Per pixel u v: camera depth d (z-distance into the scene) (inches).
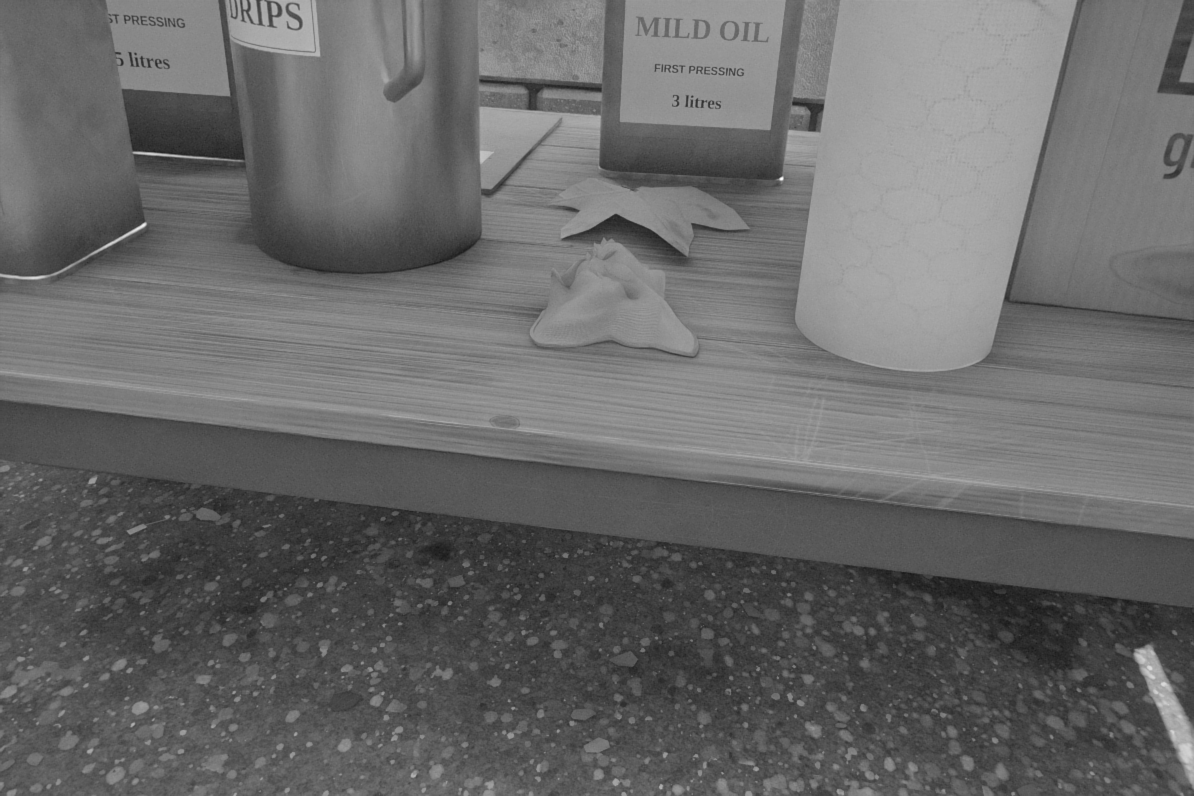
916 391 21.04
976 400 20.80
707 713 26.84
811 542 19.50
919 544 19.15
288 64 23.08
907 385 21.26
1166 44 22.06
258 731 25.76
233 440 20.49
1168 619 30.81
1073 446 19.35
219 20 30.59
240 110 24.99
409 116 23.94
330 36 22.64
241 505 34.13
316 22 22.49
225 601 29.96
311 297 24.07
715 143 32.42
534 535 33.29
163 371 20.60
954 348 21.70
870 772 25.35
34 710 26.09
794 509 19.22
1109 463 18.86
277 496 34.66
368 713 26.41
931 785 25.07
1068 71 22.64
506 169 32.89
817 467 18.53
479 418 19.44
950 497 18.39
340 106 23.36
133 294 23.80
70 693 26.63
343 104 23.34
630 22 30.87
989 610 30.87
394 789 24.38
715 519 19.59
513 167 33.22
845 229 21.25
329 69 22.97
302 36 22.67
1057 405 20.74
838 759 25.67
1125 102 22.73
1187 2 21.61
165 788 24.16
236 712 26.28
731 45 30.98
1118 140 23.12
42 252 23.83
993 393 21.09
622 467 19.17
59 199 24.02
